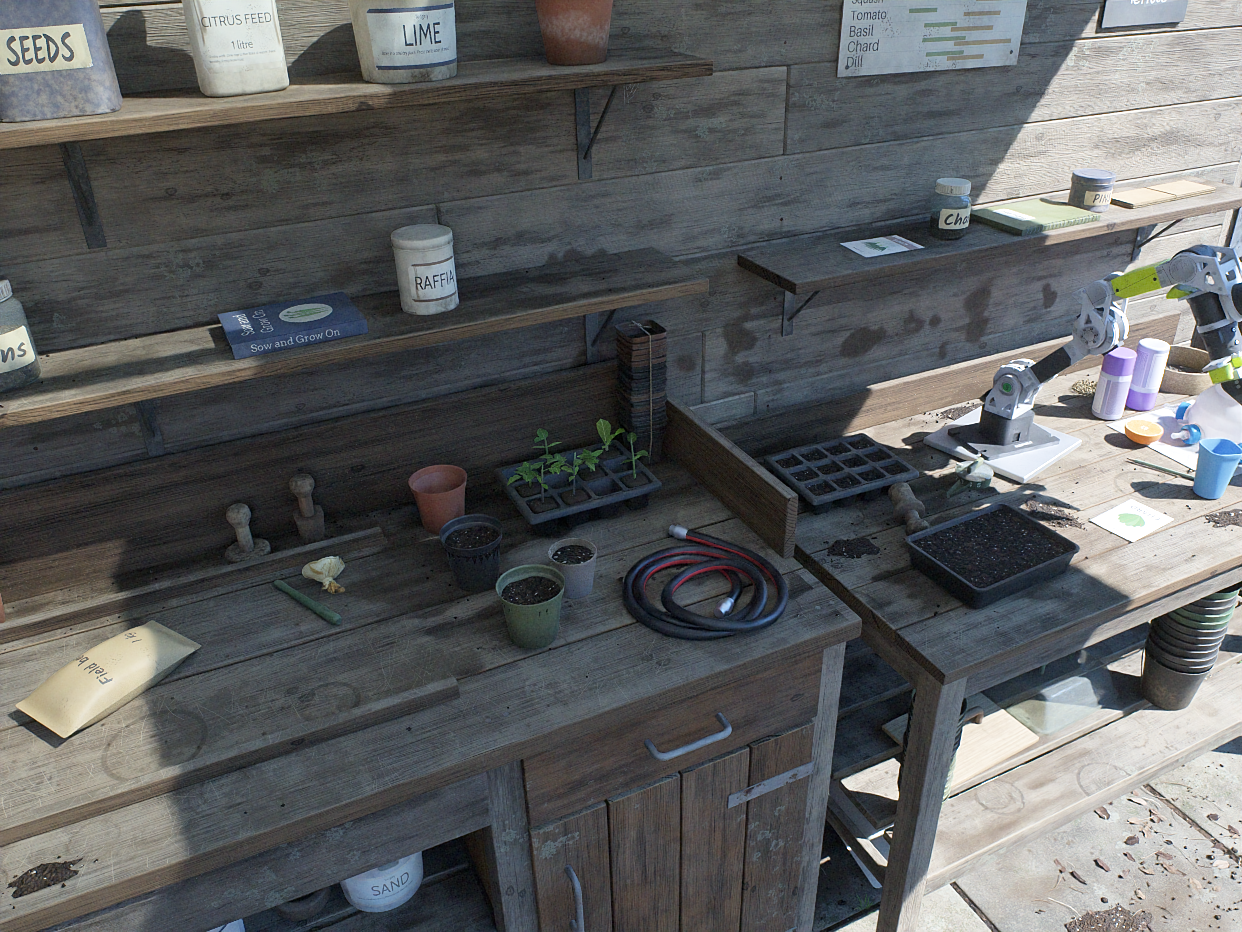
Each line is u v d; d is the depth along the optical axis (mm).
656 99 1582
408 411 1597
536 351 1689
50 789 1130
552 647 1334
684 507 1635
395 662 1313
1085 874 2039
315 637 1363
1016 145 1958
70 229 1300
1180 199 2037
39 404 1197
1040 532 1649
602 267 1599
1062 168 2041
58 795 1122
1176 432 2029
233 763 1142
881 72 1737
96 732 1210
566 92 1513
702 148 1657
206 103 1162
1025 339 2222
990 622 1513
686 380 1857
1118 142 2079
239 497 1535
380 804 1131
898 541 1712
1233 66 2131
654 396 1694
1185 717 2011
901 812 1620
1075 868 2050
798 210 1798
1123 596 1559
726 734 1318
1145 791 2225
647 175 1638
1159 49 2013
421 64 1244
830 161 1782
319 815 1098
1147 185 2141
